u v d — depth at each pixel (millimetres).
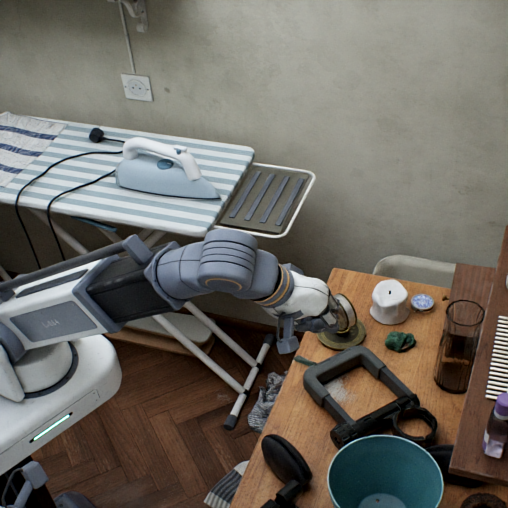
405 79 2054
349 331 1740
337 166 2321
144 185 2164
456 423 1567
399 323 1762
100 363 1479
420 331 1741
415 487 1433
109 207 2156
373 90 2107
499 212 2246
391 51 2013
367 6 1951
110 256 1183
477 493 1417
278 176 2227
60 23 2291
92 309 1151
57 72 2422
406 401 1567
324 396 1576
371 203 2375
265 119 2289
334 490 1404
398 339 1697
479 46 1928
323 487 1488
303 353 1720
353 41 2028
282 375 2783
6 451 1389
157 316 2587
